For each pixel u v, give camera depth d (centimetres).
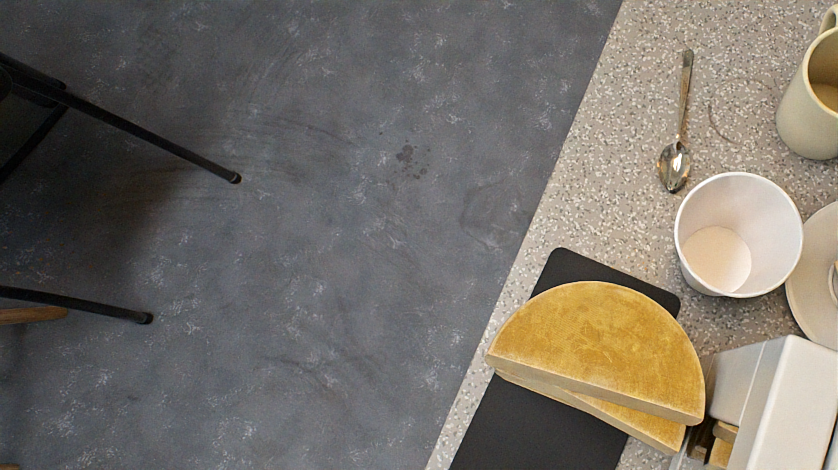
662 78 58.6
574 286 40.5
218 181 148.3
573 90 155.9
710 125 57.8
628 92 58.2
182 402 137.9
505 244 147.3
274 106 152.5
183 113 151.4
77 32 154.7
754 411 28.3
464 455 50.9
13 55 152.9
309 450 136.7
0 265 143.0
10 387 137.9
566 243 55.0
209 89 152.9
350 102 153.3
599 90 58.1
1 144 148.5
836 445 26.4
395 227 147.3
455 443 51.3
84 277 142.9
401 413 138.8
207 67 154.0
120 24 155.5
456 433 51.5
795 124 53.1
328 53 155.8
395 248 146.3
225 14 157.0
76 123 150.1
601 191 56.1
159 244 144.8
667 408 38.9
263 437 137.0
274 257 145.0
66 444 135.8
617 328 40.0
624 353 39.4
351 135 151.6
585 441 51.4
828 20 54.2
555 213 55.6
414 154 151.1
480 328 143.1
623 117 57.7
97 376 138.6
